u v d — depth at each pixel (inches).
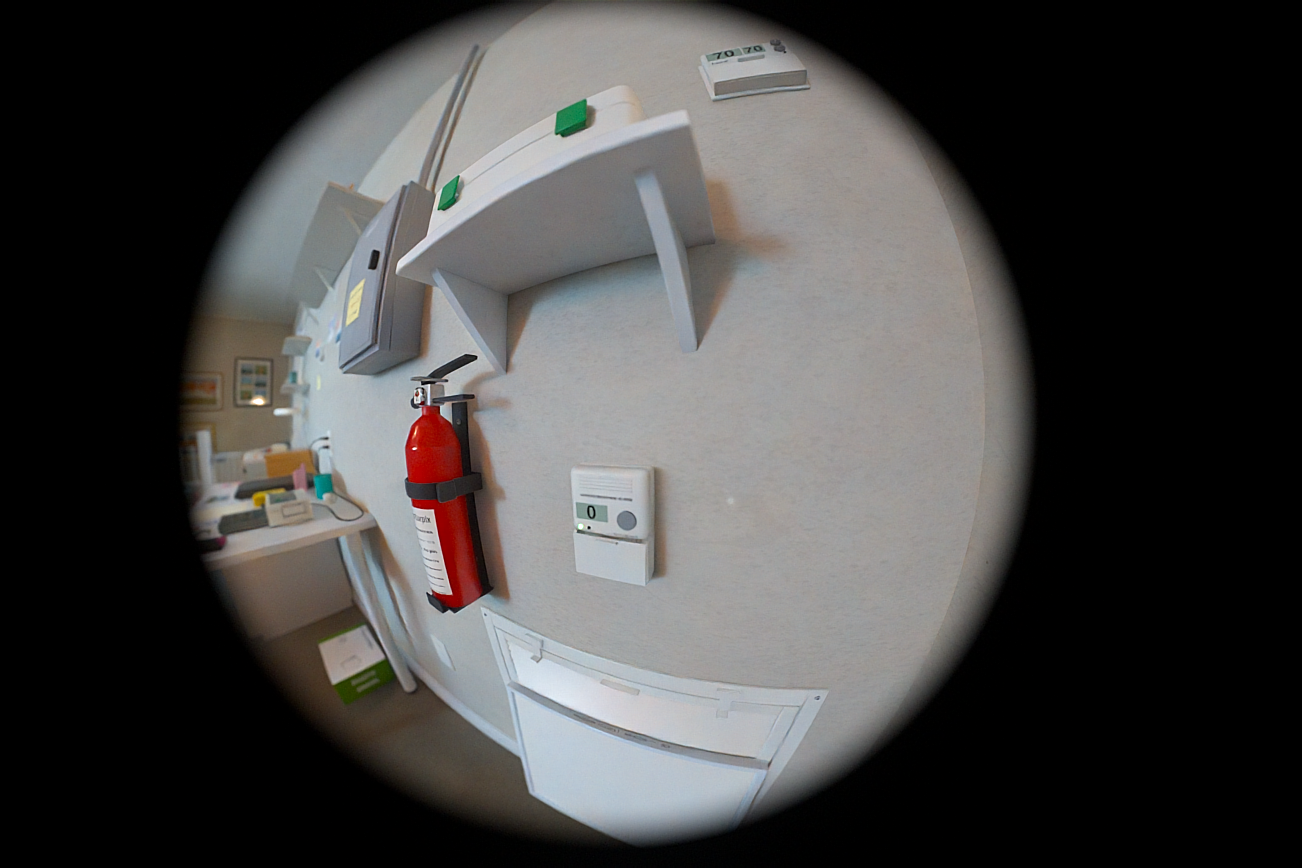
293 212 32.84
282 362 84.60
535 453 13.20
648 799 9.29
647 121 4.37
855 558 7.37
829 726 6.75
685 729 10.02
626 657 11.62
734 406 9.43
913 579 6.10
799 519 8.44
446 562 12.44
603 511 10.43
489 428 14.52
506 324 13.66
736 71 6.64
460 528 13.31
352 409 26.35
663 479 10.64
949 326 5.44
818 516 8.12
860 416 7.42
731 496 9.55
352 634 26.84
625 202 7.07
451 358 15.95
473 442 15.18
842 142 6.18
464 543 13.42
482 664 17.70
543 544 13.33
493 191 6.43
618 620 11.72
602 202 7.05
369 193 29.92
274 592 24.17
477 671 18.35
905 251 5.94
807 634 7.97
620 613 11.66
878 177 5.83
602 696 12.34
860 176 6.20
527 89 13.53
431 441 12.46
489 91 15.84
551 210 7.27
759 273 8.69
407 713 19.75
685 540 10.31
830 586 7.74
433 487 12.20
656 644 10.91
